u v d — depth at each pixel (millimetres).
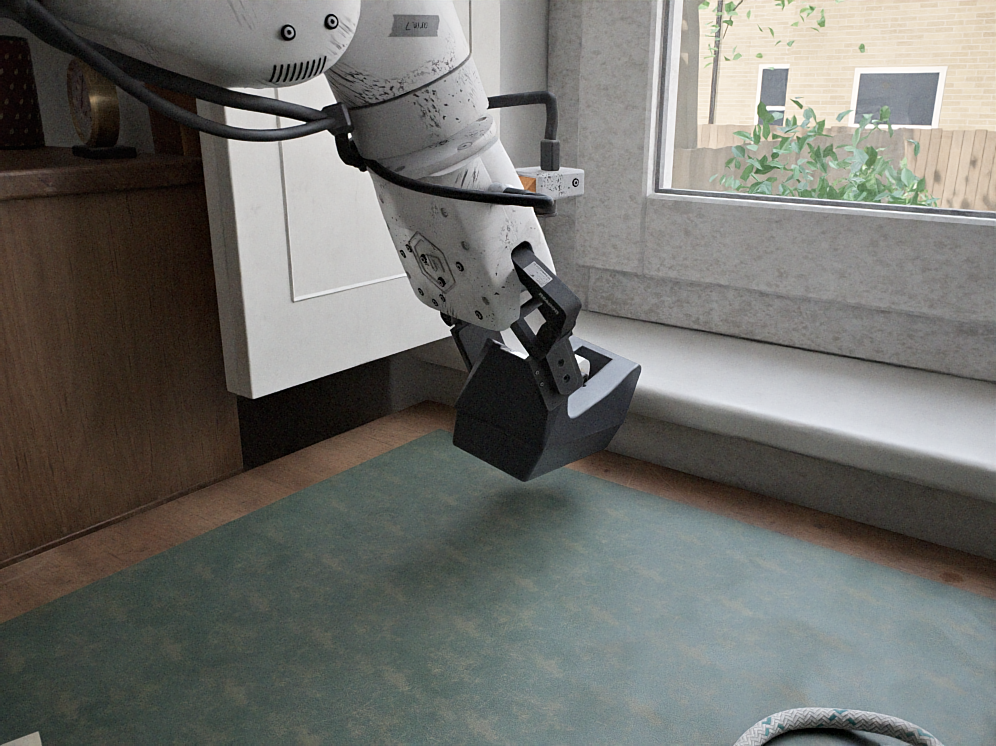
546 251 466
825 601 529
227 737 414
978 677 460
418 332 774
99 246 643
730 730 421
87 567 566
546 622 507
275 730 419
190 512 641
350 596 532
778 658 475
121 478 695
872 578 555
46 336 624
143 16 283
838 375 740
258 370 637
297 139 624
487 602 526
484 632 497
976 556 584
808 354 804
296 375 667
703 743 412
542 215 514
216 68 327
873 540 604
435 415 839
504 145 879
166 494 733
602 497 666
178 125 928
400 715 430
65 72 1204
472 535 607
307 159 635
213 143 590
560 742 412
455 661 471
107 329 661
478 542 598
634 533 611
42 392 630
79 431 659
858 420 636
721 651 481
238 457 787
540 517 634
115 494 694
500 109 863
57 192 602
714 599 531
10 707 434
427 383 909
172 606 521
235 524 621
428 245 472
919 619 511
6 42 764
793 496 681
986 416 645
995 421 635
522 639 491
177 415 726
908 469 591
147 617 510
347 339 704
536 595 534
